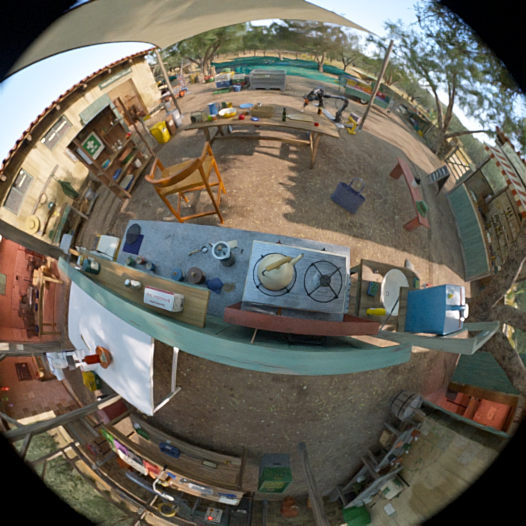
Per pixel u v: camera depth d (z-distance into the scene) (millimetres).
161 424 1188
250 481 735
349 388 1353
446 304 336
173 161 2432
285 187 2112
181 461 875
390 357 278
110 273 585
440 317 350
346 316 728
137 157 2311
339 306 787
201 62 4216
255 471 875
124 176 2163
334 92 3638
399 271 953
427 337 307
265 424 1270
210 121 1621
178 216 1705
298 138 2451
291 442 1127
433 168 2466
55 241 1345
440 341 233
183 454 837
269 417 1307
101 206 2338
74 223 2006
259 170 2219
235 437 1190
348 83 3017
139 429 904
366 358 288
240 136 2126
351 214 1976
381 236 1874
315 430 1176
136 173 2276
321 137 2473
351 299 1512
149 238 1042
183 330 330
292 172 2190
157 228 1060
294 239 991
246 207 2043
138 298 549
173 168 1390
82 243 2123
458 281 1518
